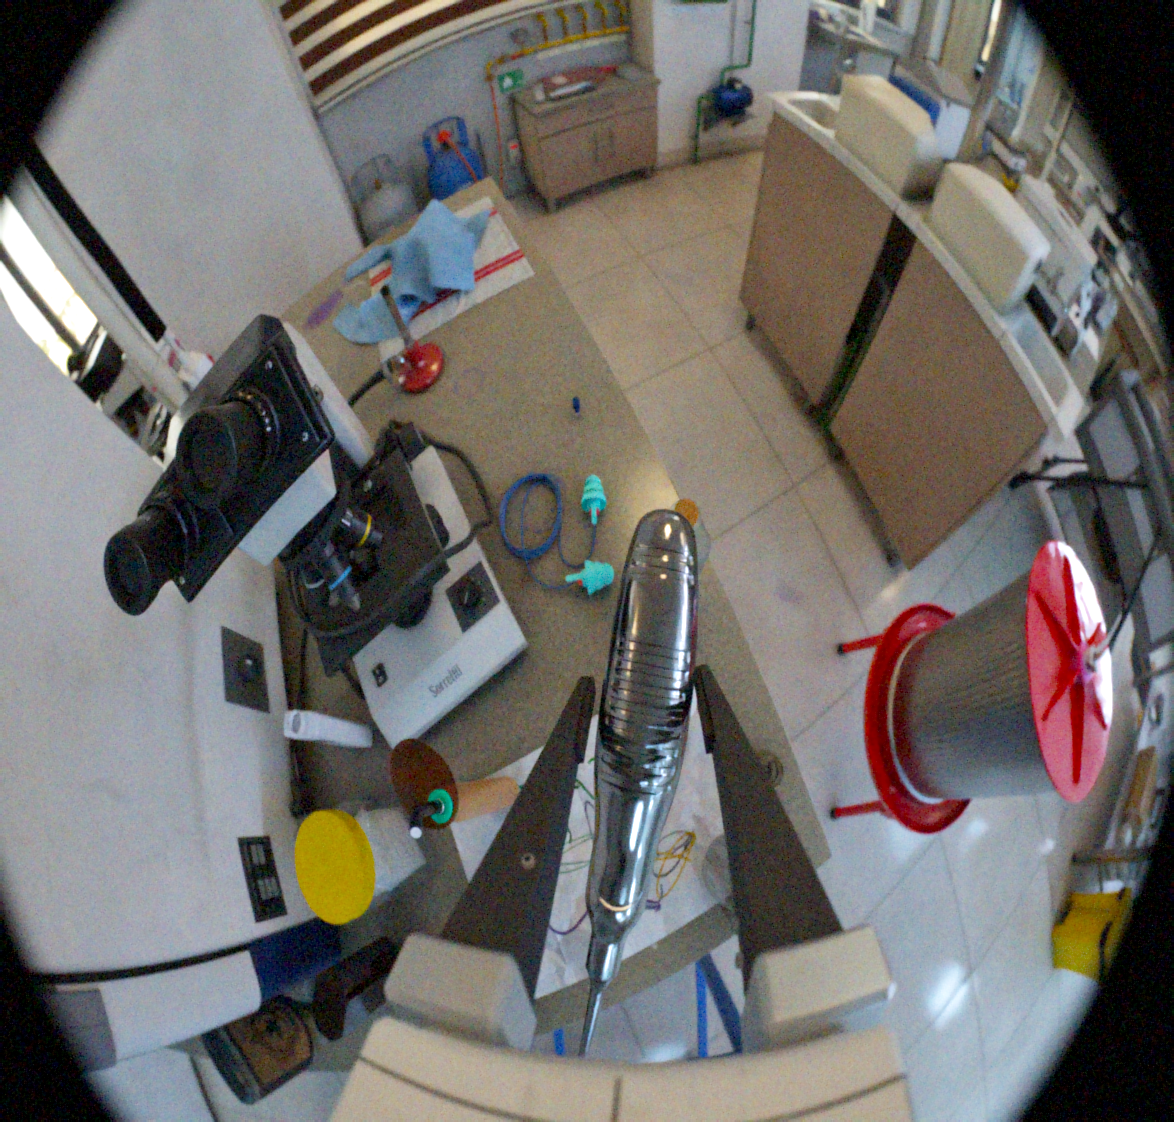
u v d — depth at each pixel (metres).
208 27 0.577
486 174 1.997
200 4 0.479
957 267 0.584
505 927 0.058
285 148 1.184
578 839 0.399
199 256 1.245
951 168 0.478
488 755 0.438
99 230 0.756
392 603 0.319
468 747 0.443
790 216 1.073
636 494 0.508
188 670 0.300
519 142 1.922
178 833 0.219
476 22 1.260
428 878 0.401
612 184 2.099
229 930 0.226
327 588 0.303
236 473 0.122
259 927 0.261
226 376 0.175
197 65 0.659
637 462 0.521
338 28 1.006
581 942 0.364
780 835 0.064
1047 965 0.522
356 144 1.522
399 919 0.388
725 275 1.750
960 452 0.777
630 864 0.108
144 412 0.479
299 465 0.184
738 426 1.487
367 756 0.452
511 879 0.068
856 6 1.463
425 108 1.557
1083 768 0.268
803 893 0.052
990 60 0.272
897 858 0.944
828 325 1.134
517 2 1.252
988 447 0.674
